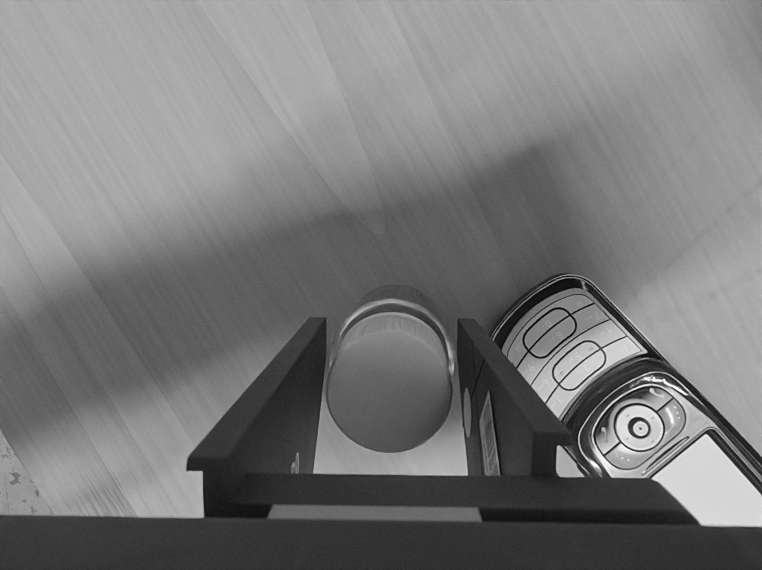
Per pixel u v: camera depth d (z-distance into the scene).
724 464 0.164
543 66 0.180
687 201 0.181
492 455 0.084
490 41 0.180
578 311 0.174
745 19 0.176
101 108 0.187
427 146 0.183
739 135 0.179
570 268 0.184
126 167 0.188
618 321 0.174
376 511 0.054
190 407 0.194
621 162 0.181
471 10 0.179
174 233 0.189
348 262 0.187
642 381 0.167
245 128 0.185
